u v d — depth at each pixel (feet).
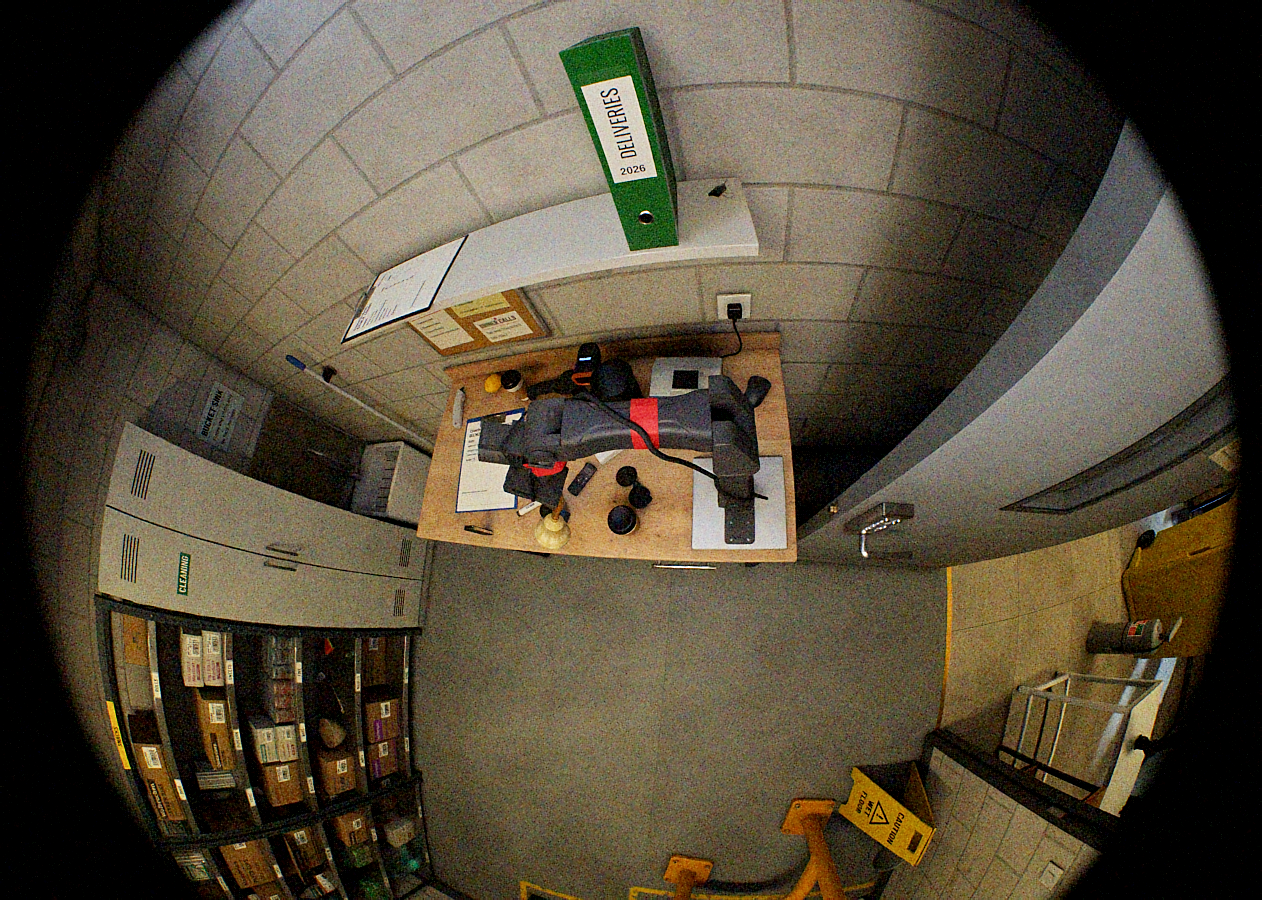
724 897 3.074
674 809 4.083
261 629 2.888
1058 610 3.090
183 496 1.952
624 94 0.778
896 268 1.928
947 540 2.250
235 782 1.550
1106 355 0.271
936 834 1.916
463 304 2.711
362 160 1.294
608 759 4.643
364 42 0.541
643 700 4.896
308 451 4.628
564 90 1.130
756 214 1.826
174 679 1.595
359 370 3.797
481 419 3.581
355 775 3.692
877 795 2.831
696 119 1.273
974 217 1.248
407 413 5.078
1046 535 1.594
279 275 2.015
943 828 1.868
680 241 1.466
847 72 0.785
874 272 2.032
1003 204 1.027
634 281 2.535
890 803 2.525
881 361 3.012
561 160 1.564
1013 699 2.948
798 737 4.103
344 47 0.509
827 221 1.746
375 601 5.028
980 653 3.570
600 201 1.755
